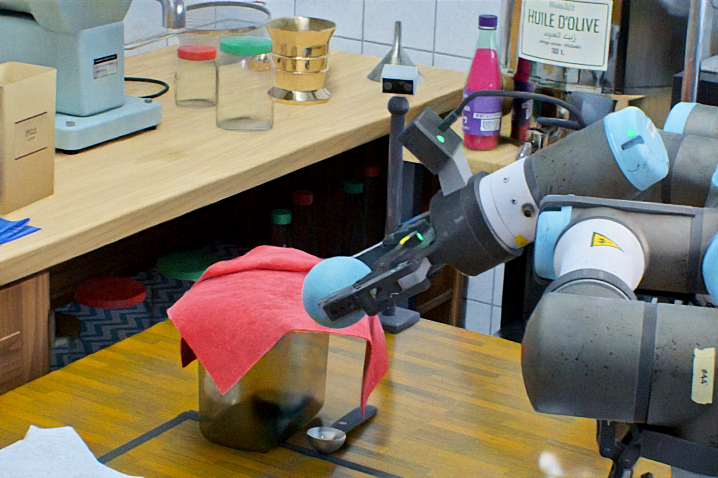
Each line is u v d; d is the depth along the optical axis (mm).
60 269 3117
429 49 3217
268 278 1896
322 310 1464
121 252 3260
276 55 2877
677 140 1439
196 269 2681
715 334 1064
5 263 2122
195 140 2656
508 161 2688
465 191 1418
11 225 2201
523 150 2619
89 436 1917
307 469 1861
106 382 2058
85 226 2246
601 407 1079
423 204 3239
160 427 1946
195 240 3452
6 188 2265
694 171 1419
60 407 1986
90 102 2598
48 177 2347
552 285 1158
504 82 2762
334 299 1457
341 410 2009
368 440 1935
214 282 1892
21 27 2610
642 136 1359
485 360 2169
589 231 1246
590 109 2667
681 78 2392
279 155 2600
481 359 2171
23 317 2174
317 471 1857
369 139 2815
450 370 2134
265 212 3431
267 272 1911
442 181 1426
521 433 1968
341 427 1922
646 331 1069
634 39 2632
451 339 2231
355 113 2850
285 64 2875
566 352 1070
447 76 3126
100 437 1916
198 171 2500
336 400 2035
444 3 3178
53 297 3116
